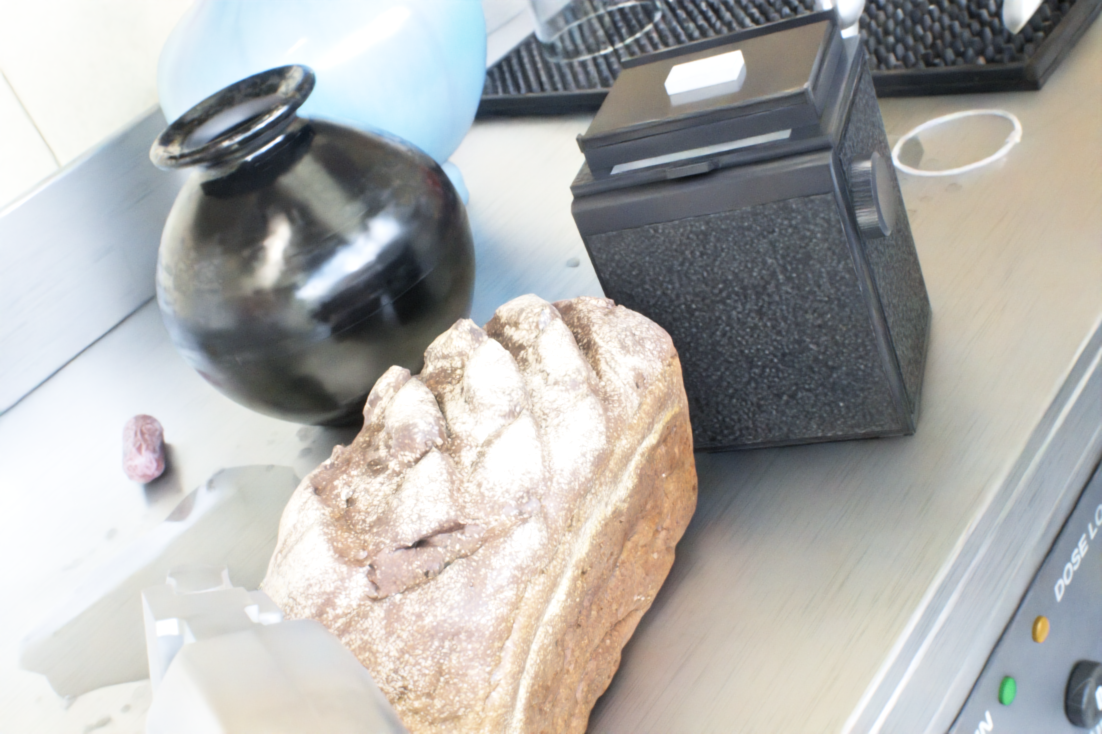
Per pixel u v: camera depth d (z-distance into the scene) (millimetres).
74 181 801
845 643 394
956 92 656
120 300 831
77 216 805
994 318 496
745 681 397
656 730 394
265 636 247
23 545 640
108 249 822
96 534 622
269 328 533
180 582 307
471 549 358
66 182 797
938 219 568
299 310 530
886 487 443
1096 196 537
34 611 586
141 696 504
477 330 422
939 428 457
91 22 815
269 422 648
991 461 434
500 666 348
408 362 564
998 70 634
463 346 418
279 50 645
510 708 350
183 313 551
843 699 377
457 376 415
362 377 555
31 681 541
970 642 421
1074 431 467
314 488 386
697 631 421
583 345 423
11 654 564
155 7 845
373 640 345
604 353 413
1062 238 522
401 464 380
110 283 825
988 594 428
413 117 677
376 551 358
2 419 779
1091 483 493
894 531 425
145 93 846
